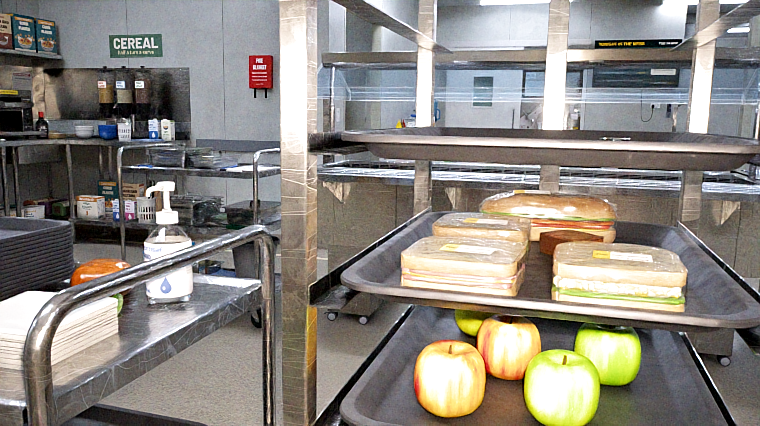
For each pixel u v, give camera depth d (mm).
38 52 5507
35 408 623
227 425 2281
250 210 3420
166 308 996
